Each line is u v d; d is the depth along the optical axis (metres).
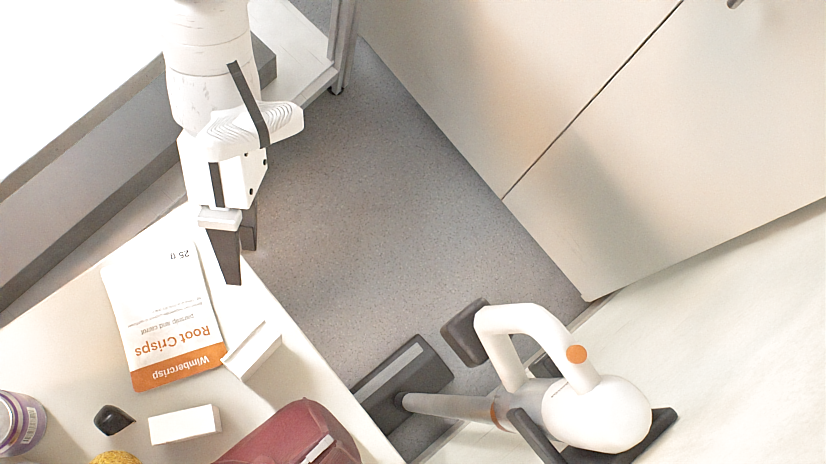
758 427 0.592
